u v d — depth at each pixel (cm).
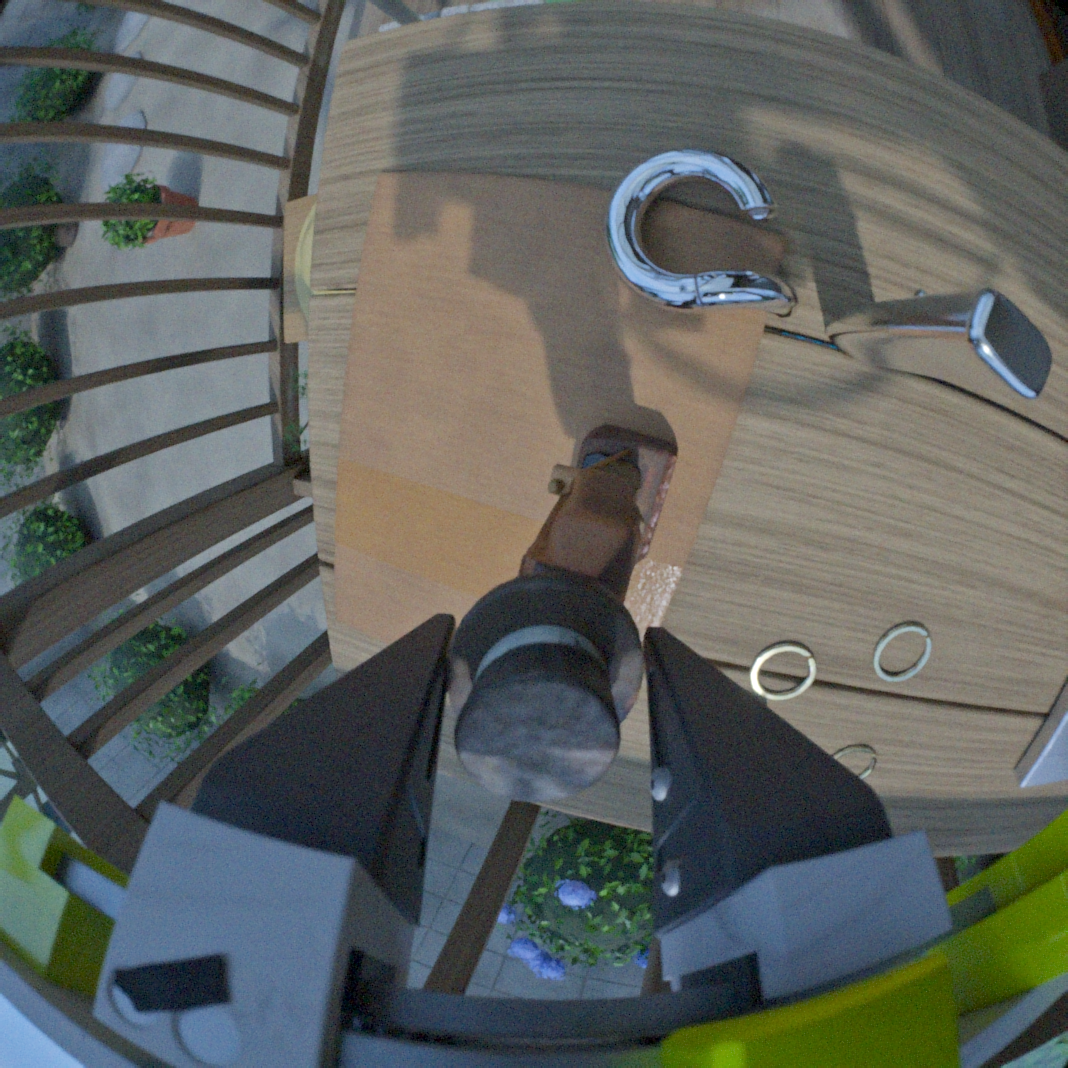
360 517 23.7
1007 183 8.7
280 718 6.2
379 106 15.5
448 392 19.8
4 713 27.3
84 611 50.7
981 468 14.1
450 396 19.8
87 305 181.1
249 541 69.5
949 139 9.1
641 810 26.7
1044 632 14.8
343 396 21.4
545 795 8.0
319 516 25.1
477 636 8.1
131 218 43.8
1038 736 16.1
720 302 13.3
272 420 90.7
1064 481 12.3
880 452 15.6
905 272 12.6
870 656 18.8
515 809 34.6
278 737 5.8
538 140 14.8
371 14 60.9
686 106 12.7
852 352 13.8
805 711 20.9
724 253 14.5
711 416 17.0
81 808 23.6
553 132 14.6
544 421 19.1
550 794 7.9
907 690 18.7
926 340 7.5
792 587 18.9
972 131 8.3
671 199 14.6
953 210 10.6
